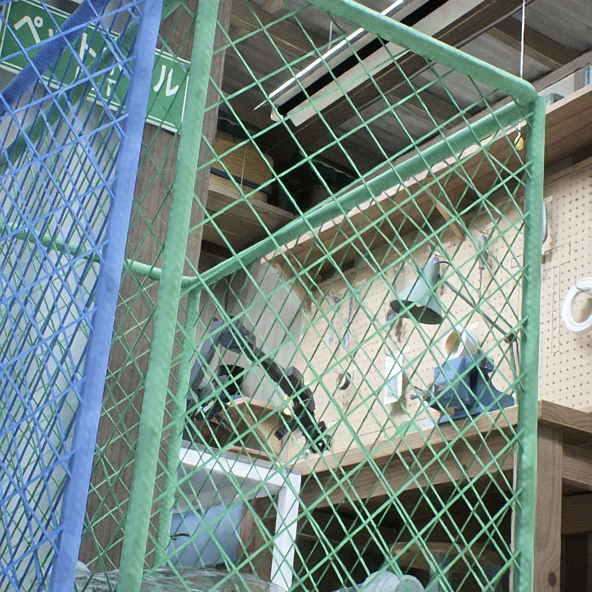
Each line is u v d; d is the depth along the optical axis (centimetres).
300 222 97.3
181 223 59.6
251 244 506.7
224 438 483.0
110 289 56.6
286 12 470.3
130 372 112.3
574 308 325.3
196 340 500.9
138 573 53.9
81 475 53.6
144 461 55.5
